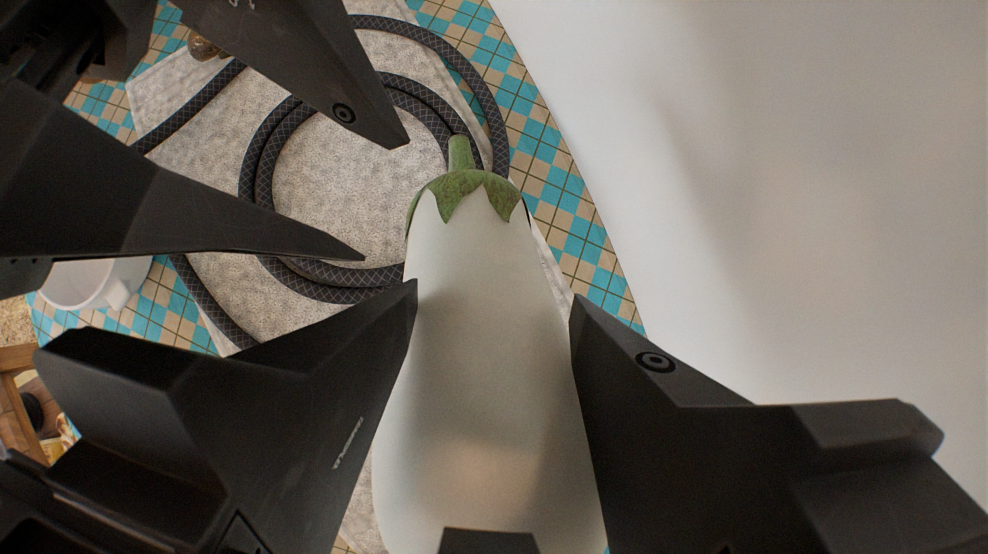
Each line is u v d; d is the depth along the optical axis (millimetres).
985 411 75
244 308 276
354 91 89
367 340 72
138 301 260
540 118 328
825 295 139
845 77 93
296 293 284
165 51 267
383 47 302
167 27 267
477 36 321
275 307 281
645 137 225
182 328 268
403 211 301
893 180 91
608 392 75
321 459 57
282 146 279
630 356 67
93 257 60
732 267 198
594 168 305
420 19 313
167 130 242
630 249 307
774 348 184
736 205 177
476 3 323
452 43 317
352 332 67
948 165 71
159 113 263
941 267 83
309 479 53
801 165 128
